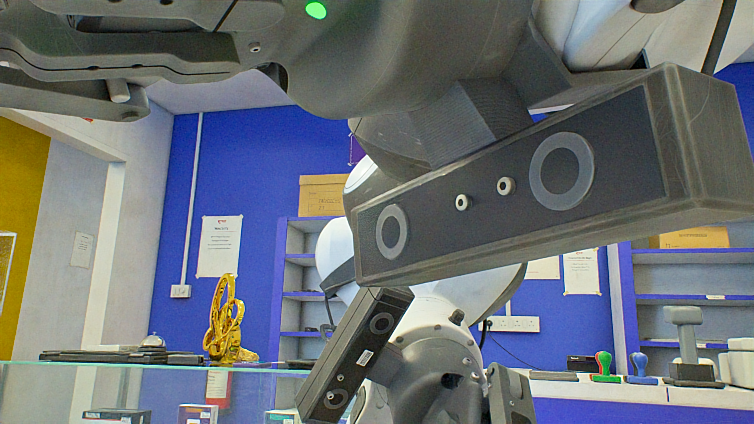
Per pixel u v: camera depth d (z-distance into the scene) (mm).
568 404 1240
